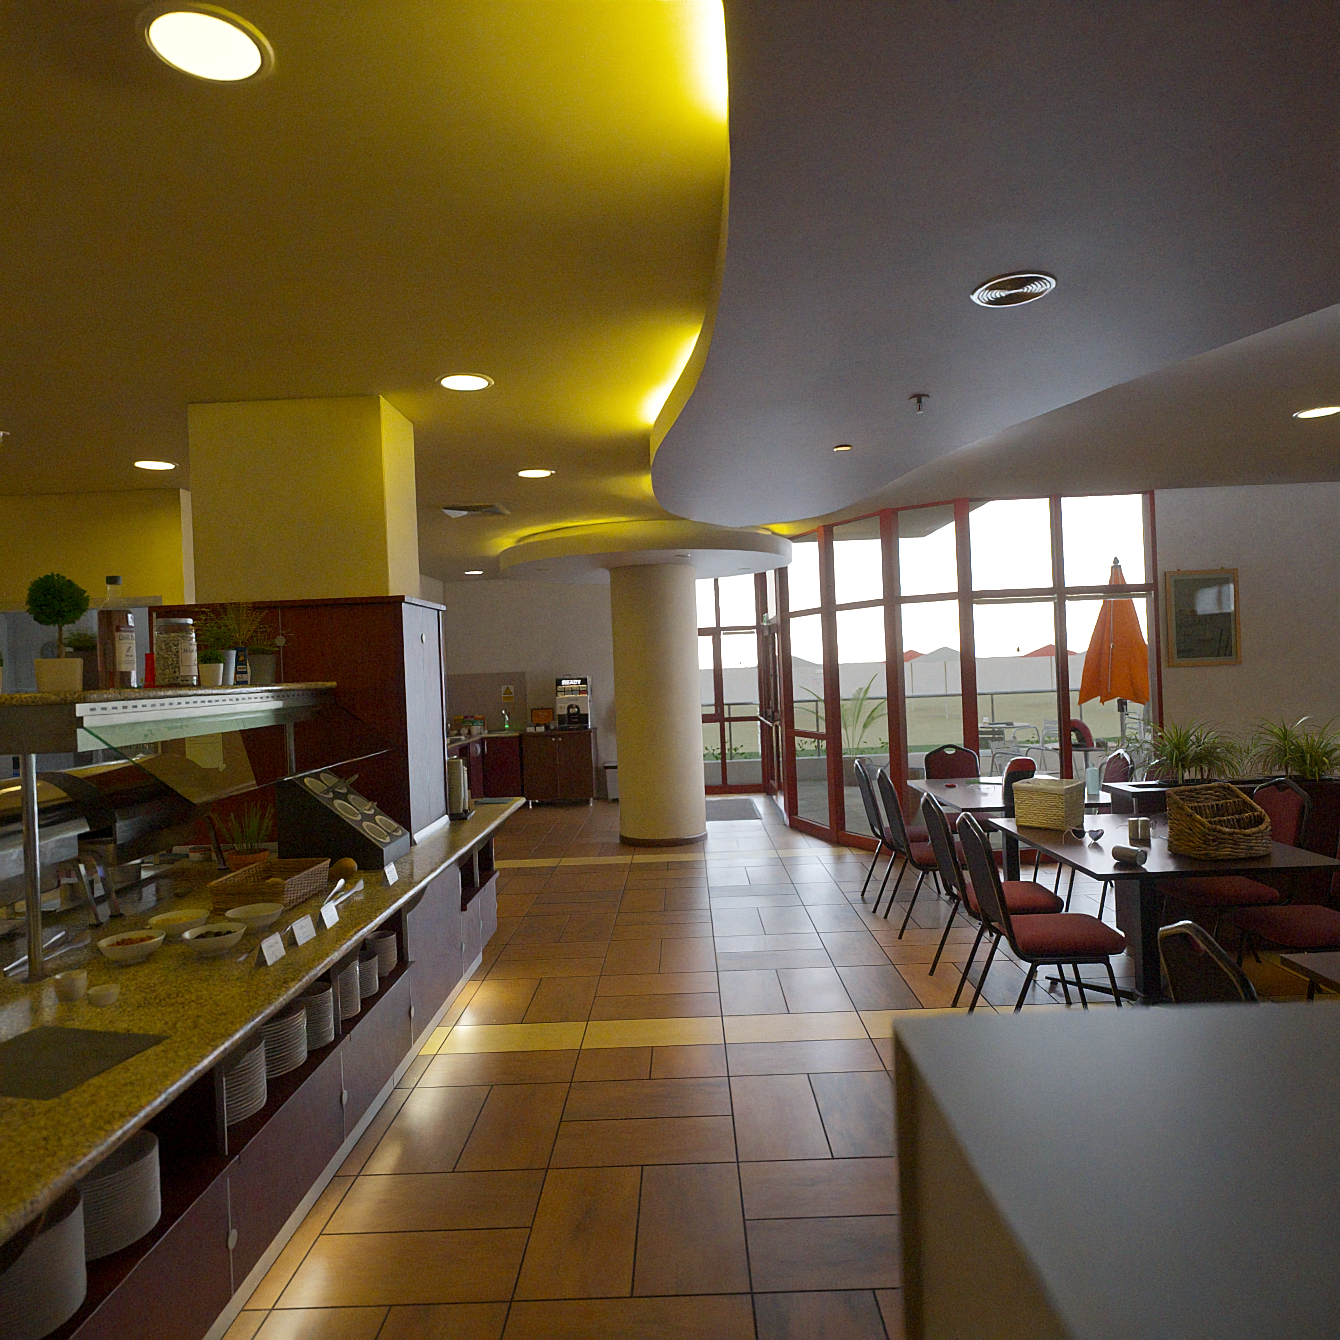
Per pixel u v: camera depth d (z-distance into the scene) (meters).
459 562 9.487
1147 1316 0.401
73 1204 1.607
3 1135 1.420
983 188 1.941
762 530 7.957
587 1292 2.327
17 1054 1.735
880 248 2.204
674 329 3.213
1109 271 2.393
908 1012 4.081
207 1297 2.011
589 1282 2.365
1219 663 6.828
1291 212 2.107
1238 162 1.879
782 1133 3.075
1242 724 6.848
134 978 2.169
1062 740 6.887
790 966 4.766
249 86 1.816
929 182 1.907
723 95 1.907
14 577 5.438
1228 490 6.847
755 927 5.501
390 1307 2.305
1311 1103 0.581
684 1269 2.400
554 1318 2.238
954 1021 0.735
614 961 4.968
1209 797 3.776
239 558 3.814
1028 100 1.639
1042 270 2.369
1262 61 1.556
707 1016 4.133
